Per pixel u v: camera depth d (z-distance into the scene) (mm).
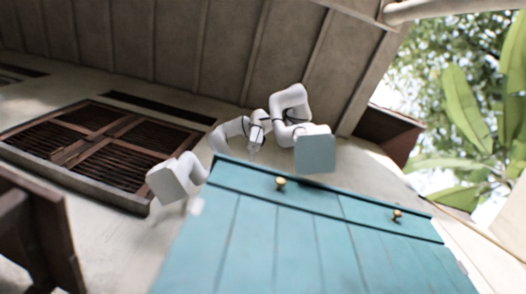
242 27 2415
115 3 2357
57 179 1008
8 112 1390
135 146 1554
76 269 509
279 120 1045
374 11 1779
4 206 355
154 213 1083
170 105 2412
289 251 524
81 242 808
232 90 2947
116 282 728
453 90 3475
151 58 2735
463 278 561
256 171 804
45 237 459
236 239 514
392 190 2091
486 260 1428
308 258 518
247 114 2850
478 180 4049
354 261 543
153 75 2945
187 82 2961
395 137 3279
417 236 708
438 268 582
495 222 1878
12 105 1493
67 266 493
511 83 2769
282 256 505
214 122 2373
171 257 423
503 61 2614
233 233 528
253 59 2567
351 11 1849
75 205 951
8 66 2299
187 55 2716
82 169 1493
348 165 2320
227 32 2474
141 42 2666
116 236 897
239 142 2074
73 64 2933
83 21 2530
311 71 2624
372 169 2421
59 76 2354
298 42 2432
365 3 1762
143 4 2348
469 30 3495
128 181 1530
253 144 1089
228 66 2742
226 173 741
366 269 526
